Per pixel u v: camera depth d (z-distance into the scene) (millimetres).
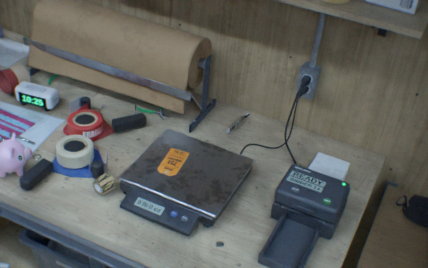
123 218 1596
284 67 1904
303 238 1545
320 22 1741
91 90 2084
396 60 1719
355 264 2236
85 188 1679
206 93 1941
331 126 1946
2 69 2152
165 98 1901
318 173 1632
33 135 1855
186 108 2038
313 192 1567
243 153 1861
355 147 1929
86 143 1758
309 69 1812
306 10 1762
